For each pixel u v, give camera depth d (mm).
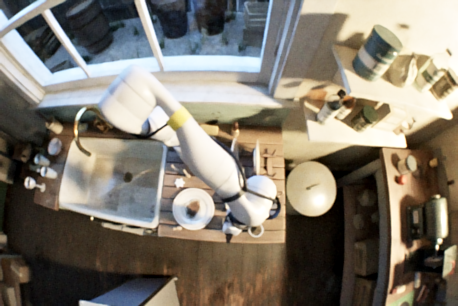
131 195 1205
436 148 964
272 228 872
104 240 1632
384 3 337
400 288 657
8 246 1427
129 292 1018
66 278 1416
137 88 284
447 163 846
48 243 1550
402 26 379
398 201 895
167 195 934
